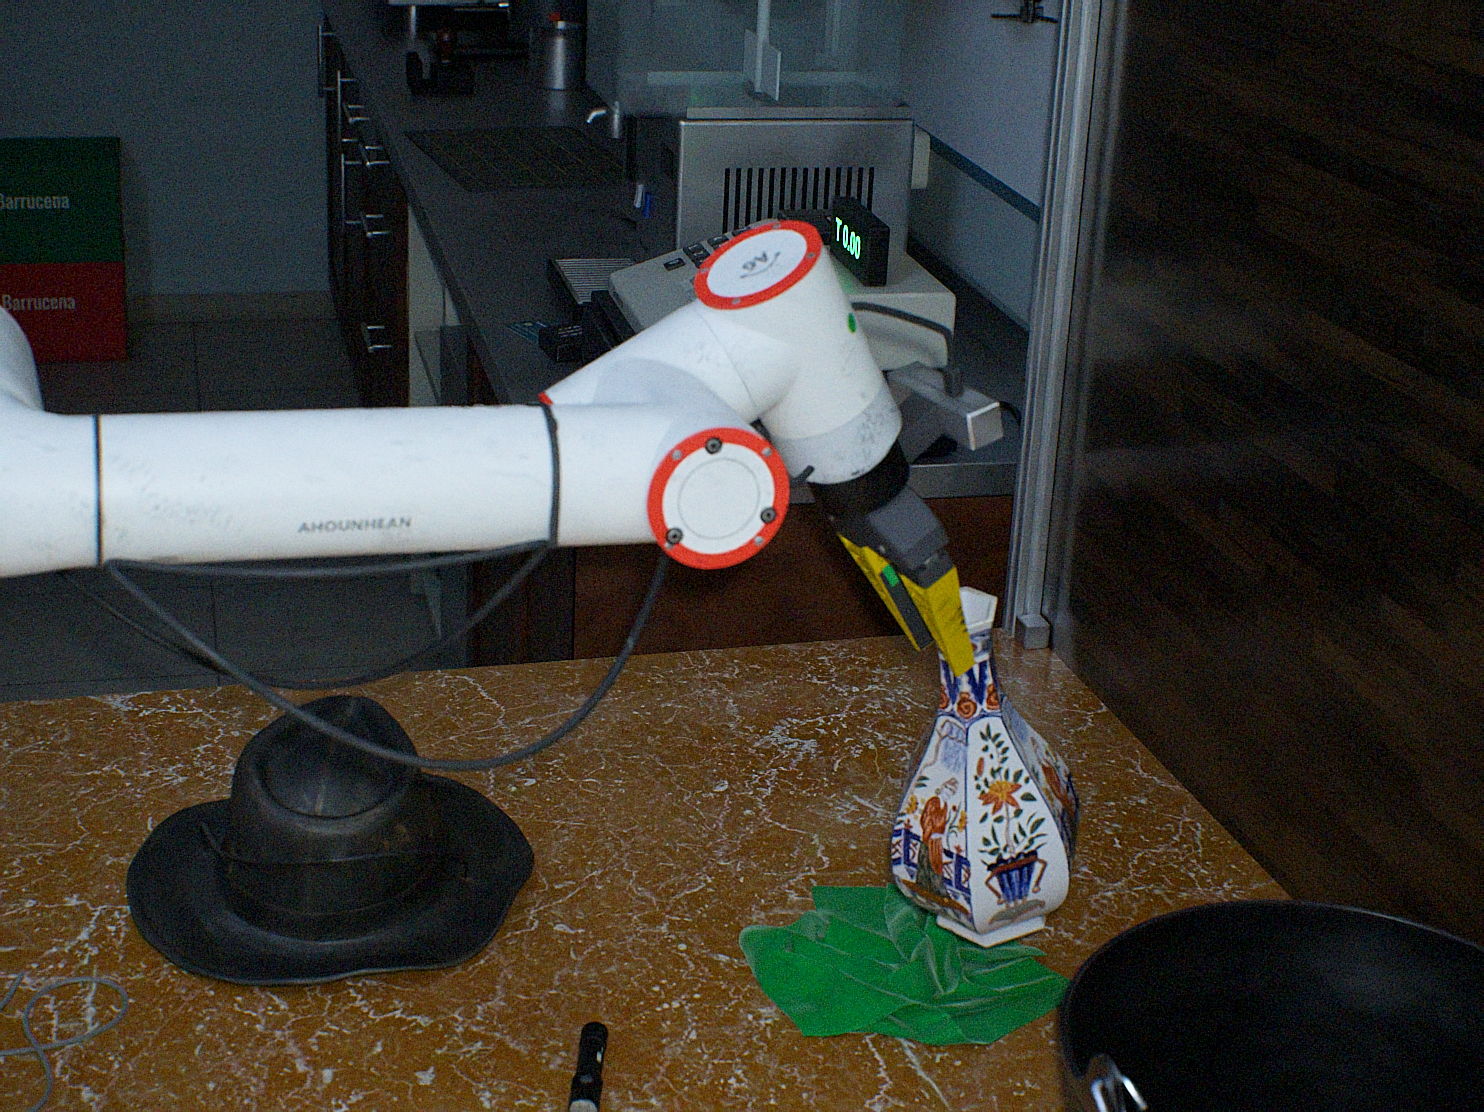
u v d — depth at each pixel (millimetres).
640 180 3011
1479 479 1633
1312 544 1864
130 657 4107
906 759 2141
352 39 4770
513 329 2870
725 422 1233
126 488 1139
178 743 2106
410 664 1301
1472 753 1662
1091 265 2234
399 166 3765
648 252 2982
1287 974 1479
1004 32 2817
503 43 4620
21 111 5745
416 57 4295
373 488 1180
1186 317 2050
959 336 2928
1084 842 2007
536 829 1987
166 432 1157
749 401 1344
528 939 1821
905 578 1464
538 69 4340
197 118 5852
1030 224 2762
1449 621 1681
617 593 2445
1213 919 1462
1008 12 2801
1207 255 2005
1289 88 1852
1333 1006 1480
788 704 2239
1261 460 1936
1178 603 2101
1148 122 2097
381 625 4285
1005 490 2504
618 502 1226
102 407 5370
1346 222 1782
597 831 1988
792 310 1326
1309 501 1864
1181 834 2027
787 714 2219
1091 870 1961
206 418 1174
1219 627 2027
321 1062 1653
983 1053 1700
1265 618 1946
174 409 5378
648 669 2300
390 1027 1698
